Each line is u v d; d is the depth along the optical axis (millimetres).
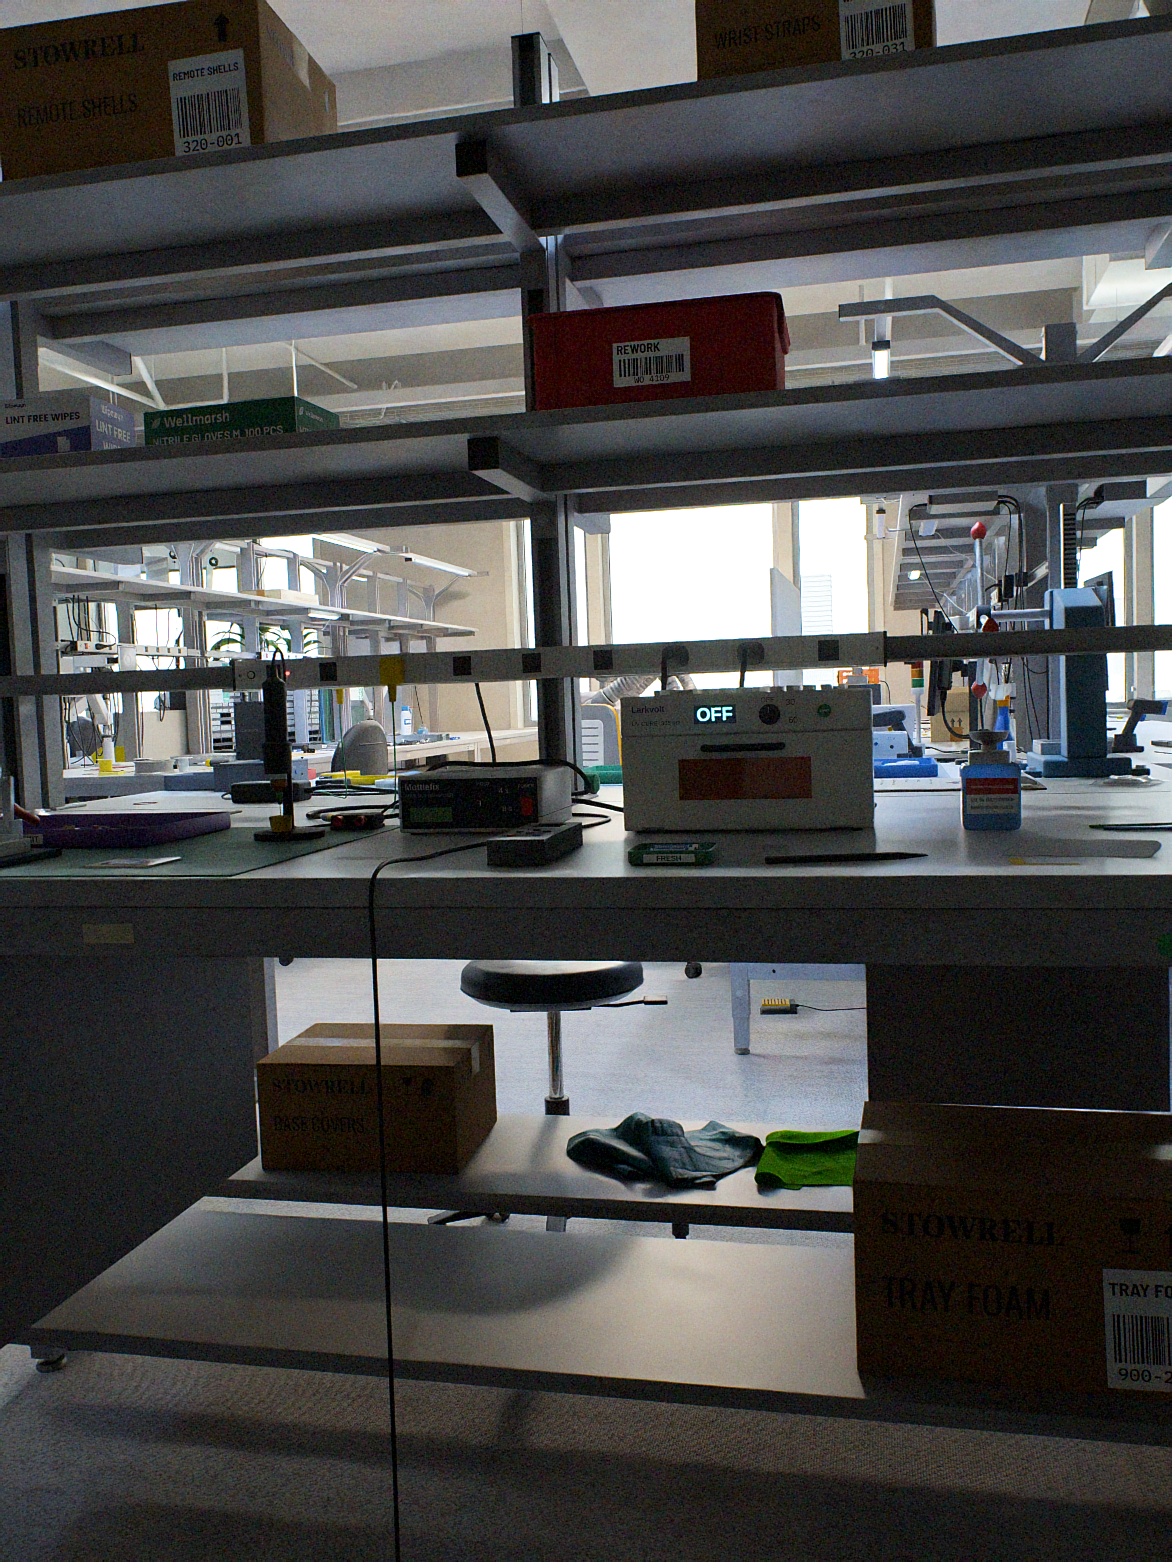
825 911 1030
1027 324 9315
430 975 4954
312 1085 2100
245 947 1147
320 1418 1889
